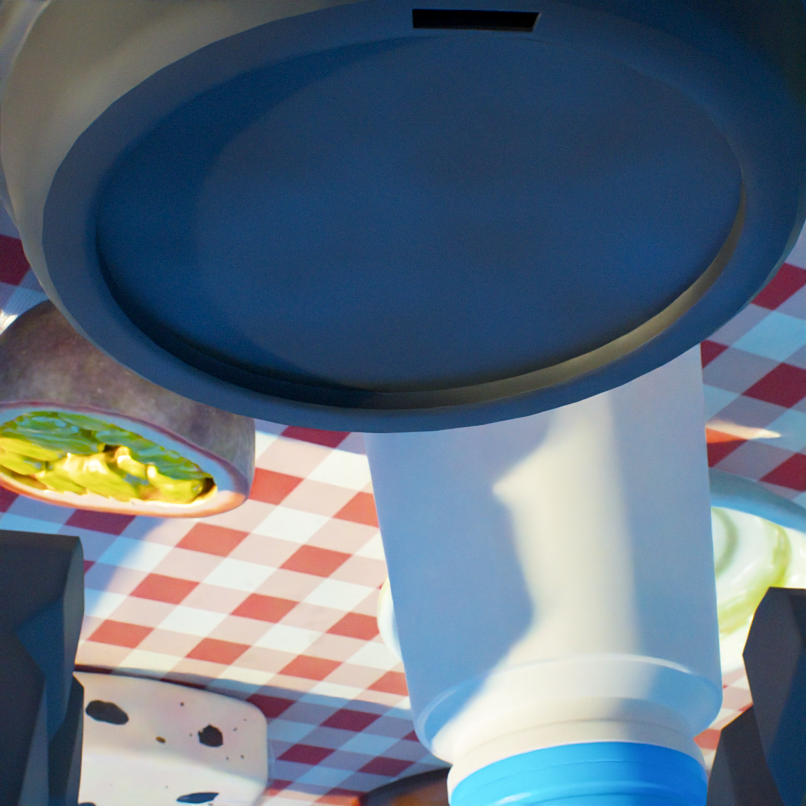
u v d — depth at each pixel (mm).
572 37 116
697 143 130
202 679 455
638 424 282
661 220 138
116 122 121
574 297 147
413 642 279
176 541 394
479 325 149
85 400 285
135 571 405
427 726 279
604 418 280
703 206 137
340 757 503
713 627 278
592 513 272
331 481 377
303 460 369
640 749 260
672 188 134
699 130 128
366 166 130
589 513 272
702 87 121
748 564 396
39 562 72
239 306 145
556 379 155
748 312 335
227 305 144
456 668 268
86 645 434
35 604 70
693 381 298
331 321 147
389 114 125
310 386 156
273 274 141
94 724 432
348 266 141
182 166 129
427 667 274
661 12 116
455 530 276
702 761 270
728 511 378
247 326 147
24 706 65
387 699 472
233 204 133
